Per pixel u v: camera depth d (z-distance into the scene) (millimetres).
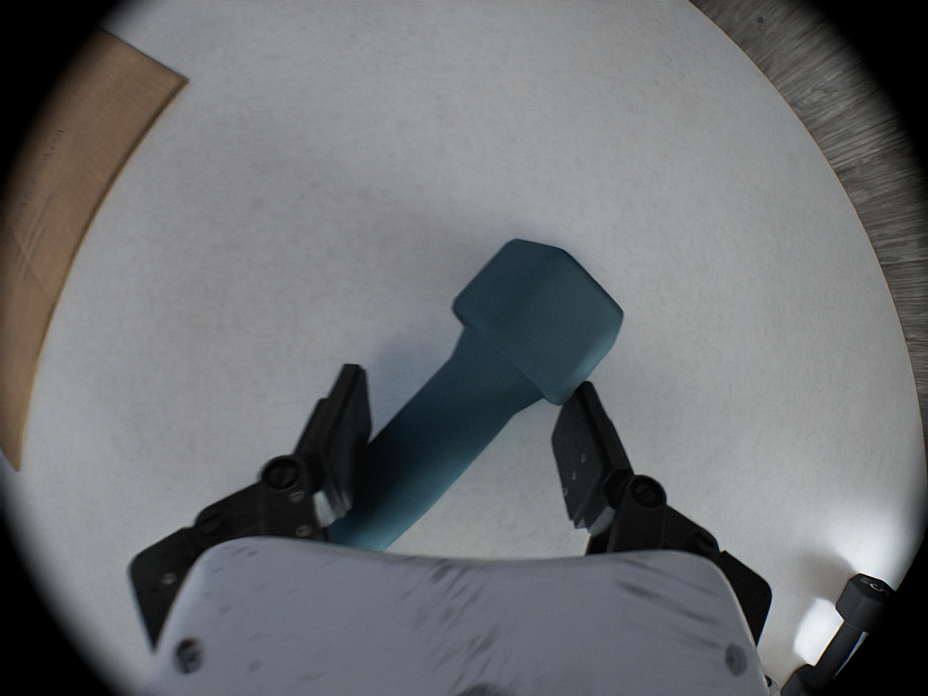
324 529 80
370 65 121
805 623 186
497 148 129
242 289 123
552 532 142
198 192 117
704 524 152
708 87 137
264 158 120
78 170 101
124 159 107
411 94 124
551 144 131
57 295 107
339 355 128
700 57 136
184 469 124
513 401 98
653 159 136
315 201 123
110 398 117
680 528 70
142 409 120
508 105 128
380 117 123
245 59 113
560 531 142
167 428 122
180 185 115
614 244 136
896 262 147
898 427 183
